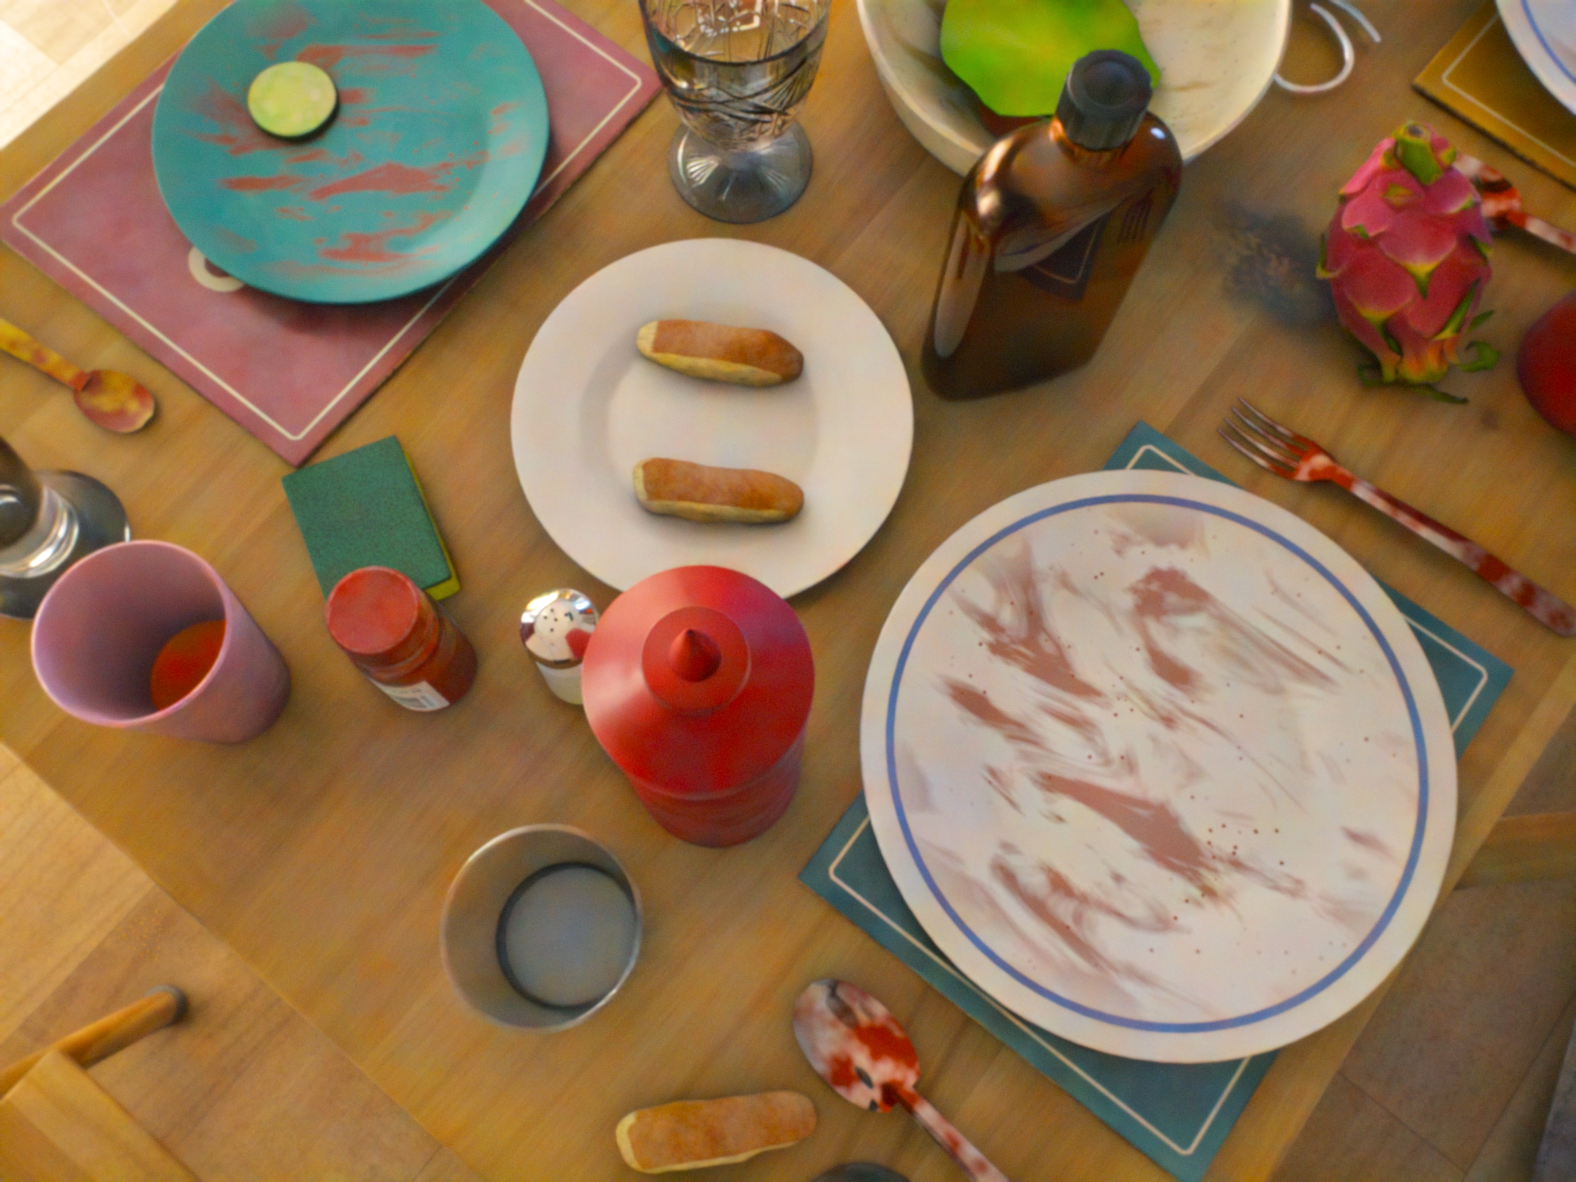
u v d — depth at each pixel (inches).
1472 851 24.71
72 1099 38.84
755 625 17.56
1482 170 28.43
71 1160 38.40
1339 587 25.02
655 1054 23.37
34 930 52.17
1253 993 23.01
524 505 26.21
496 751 24.81
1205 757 24.59
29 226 27.48
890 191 28.40
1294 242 28.22
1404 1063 51.84
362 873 24.14
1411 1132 51.15
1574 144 28.82
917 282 27.80
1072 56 28.14
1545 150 28.77
